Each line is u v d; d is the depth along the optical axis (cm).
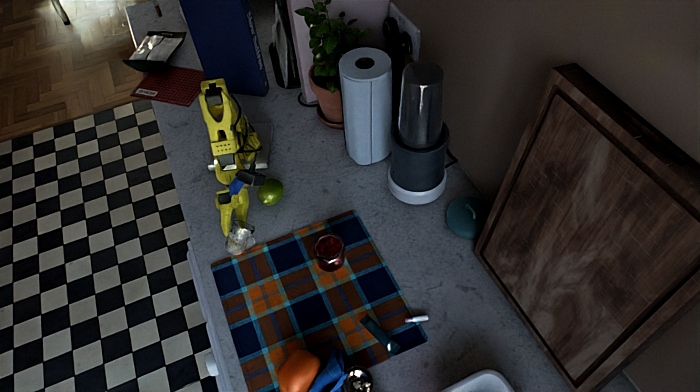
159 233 230.3
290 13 122.8
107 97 294.1
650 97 65.3
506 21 87.5
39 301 212.1
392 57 140.6
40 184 254.1
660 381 83.1
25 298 213.6
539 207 84.5
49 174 258.0
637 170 65.1
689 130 61.7
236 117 114.7
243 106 143.6
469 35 100.1
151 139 269.5
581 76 72.9
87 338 200.2
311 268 108.6
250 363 96.3
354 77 107.3
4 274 221.6
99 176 255.0
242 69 139.3
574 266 80.4
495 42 92.7
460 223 110.9
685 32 57.7
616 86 69.9
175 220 234.4
